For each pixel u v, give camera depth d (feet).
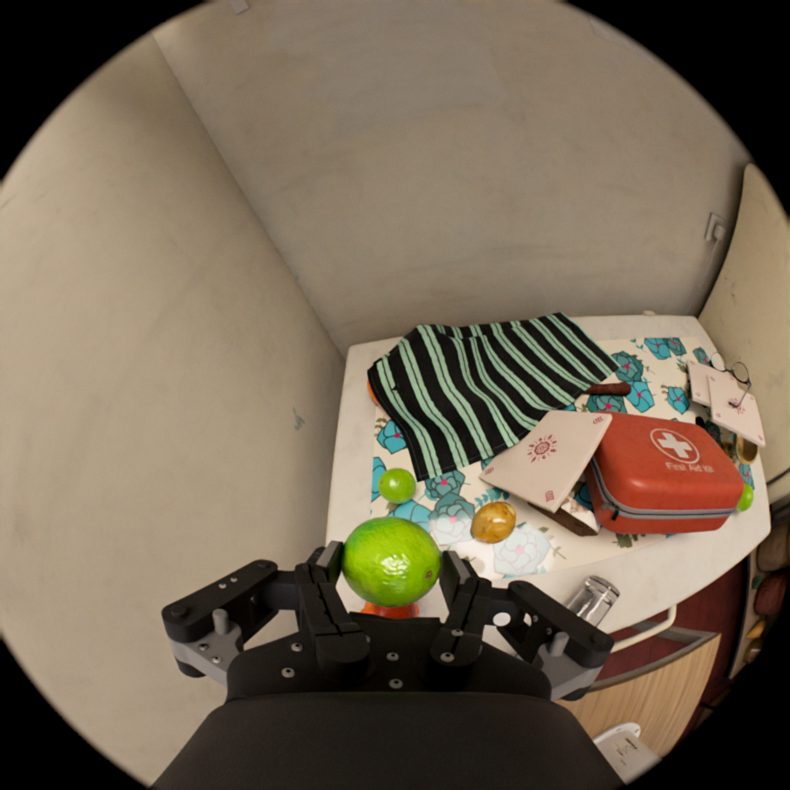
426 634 0.208
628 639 0.638
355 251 1.607
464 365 1.452
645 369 1.240
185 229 0.819
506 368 1.554
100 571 0.397
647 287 1.438
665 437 0.764
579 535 0.978
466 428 1.333
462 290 1.847
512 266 1.611
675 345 1.212
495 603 0.288
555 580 0.935
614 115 0.444
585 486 1.095
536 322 1.622
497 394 1.425
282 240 1.503
